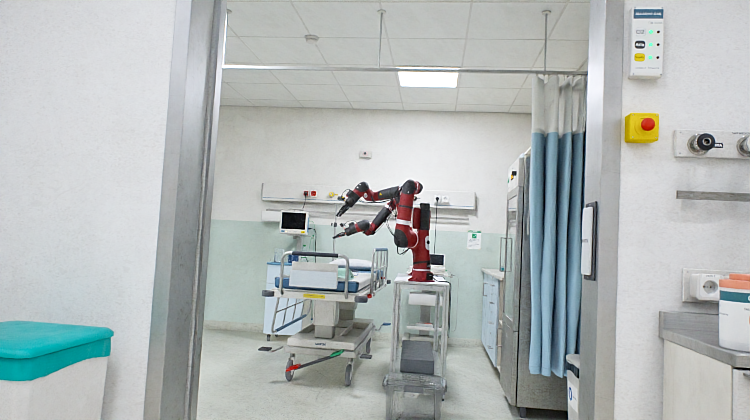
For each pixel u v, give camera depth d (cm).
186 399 190.1
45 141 181.8
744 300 120.3
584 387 167.5
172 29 179.6
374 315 600.1
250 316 615.2
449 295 406.2
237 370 432.1
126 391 172.8
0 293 179.8
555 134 327.8
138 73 179.9
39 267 178.9
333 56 447.7
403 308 597.2
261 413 328.8
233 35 413.0
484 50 416.3
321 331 417.4
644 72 159.0
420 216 401.1
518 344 349.2
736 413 116.5
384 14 361.0
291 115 626.2
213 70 197.4
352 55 442.9
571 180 330.2
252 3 354.9
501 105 570.3
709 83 160.0
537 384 344.9
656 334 156.8
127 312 174.6
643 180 160.1
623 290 158.6
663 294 157.3
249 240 621.4
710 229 157.1
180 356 182.7
